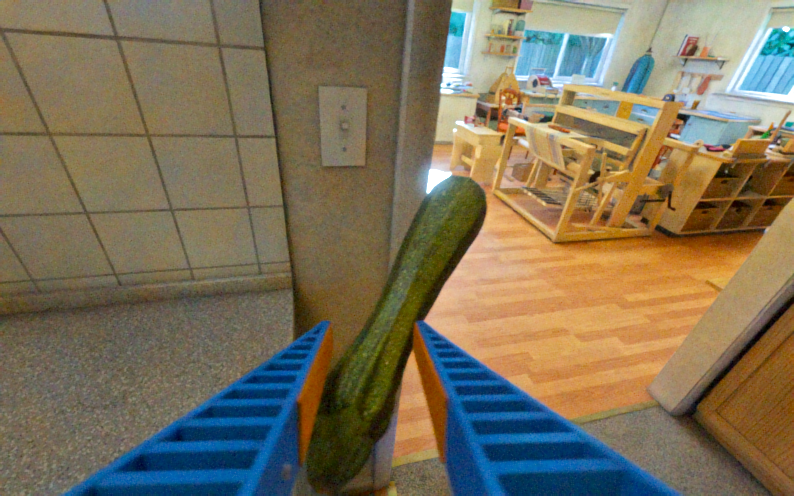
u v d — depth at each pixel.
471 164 4.002
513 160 4.892
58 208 0.467
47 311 0.530
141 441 0.375
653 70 5.902
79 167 0.446
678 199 2.953
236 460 0.067
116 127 0.432
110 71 0.401
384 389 0.134
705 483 1.267
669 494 0.057
